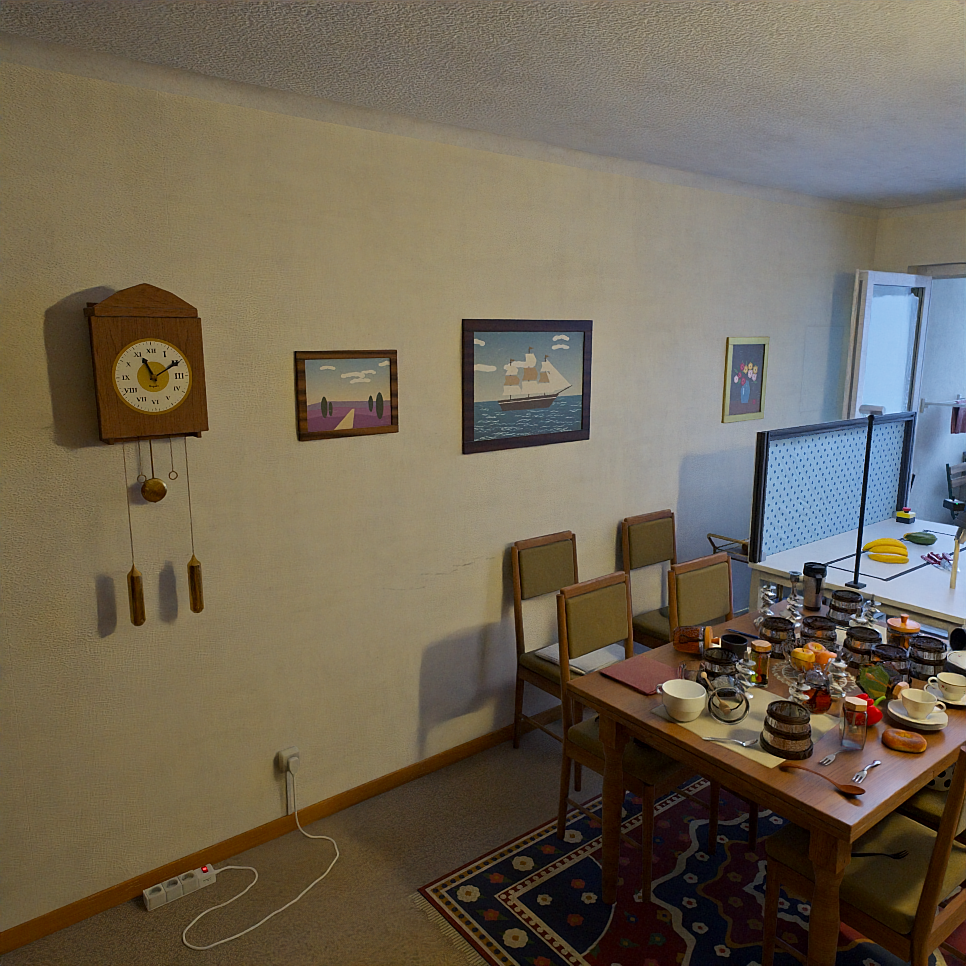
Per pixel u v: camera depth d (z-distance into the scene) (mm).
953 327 5810
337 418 2773
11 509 2201
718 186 3892
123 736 2487
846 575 3311
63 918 2447
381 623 3034
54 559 2288
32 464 2217
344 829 2922
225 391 2523
